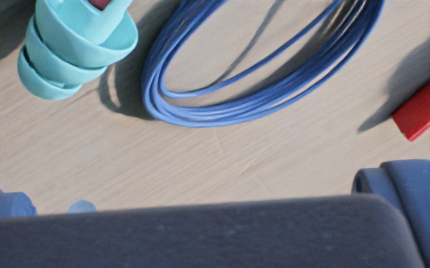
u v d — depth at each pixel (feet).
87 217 0.252
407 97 1.495
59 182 1.291
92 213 0.254
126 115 1.242
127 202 1.394
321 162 1.536
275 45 1.261
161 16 1.130
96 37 0.989
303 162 1.513
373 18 1.241
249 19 1.200
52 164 1.256
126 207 1.403
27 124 1.176
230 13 1.177
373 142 1.556
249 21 1.203
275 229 0.241
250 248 0.235
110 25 0.985
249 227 0.243
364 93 1.436
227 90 1.291
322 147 1.502
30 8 1.037
